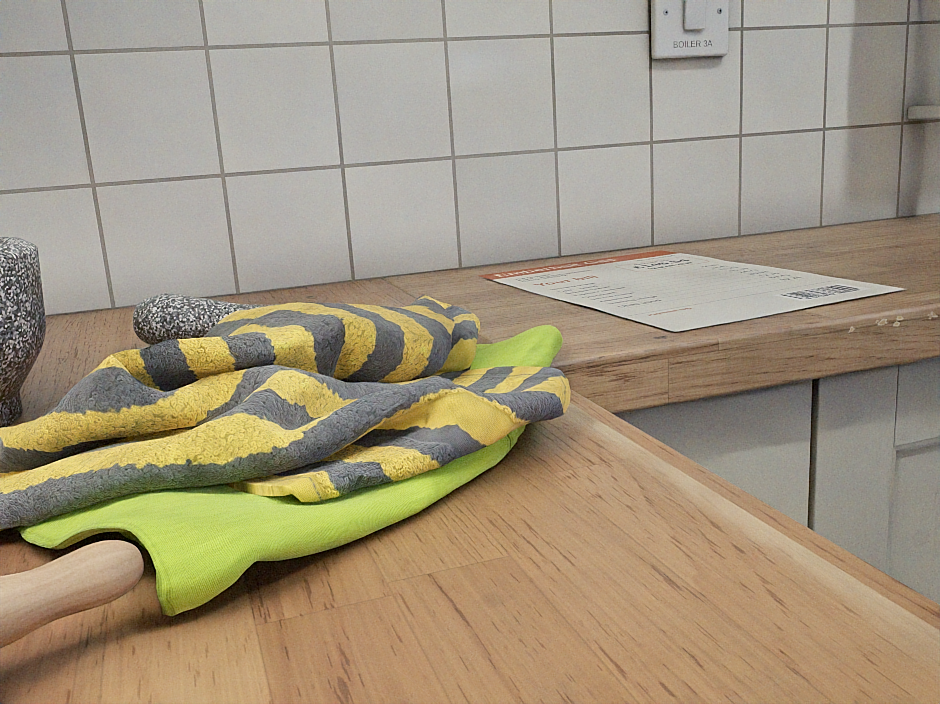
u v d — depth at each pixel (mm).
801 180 1004
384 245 866
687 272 793
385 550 309
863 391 653
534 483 357
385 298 767
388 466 331
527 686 230
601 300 693
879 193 1042
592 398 546
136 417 349
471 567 293
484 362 498
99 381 345
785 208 1005
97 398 345
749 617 254
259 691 235
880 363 613
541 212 911
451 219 882
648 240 958
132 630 268
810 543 295
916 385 668
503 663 240
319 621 267
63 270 779
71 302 787
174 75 774
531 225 911
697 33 911
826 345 595
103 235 783
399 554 305
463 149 871
